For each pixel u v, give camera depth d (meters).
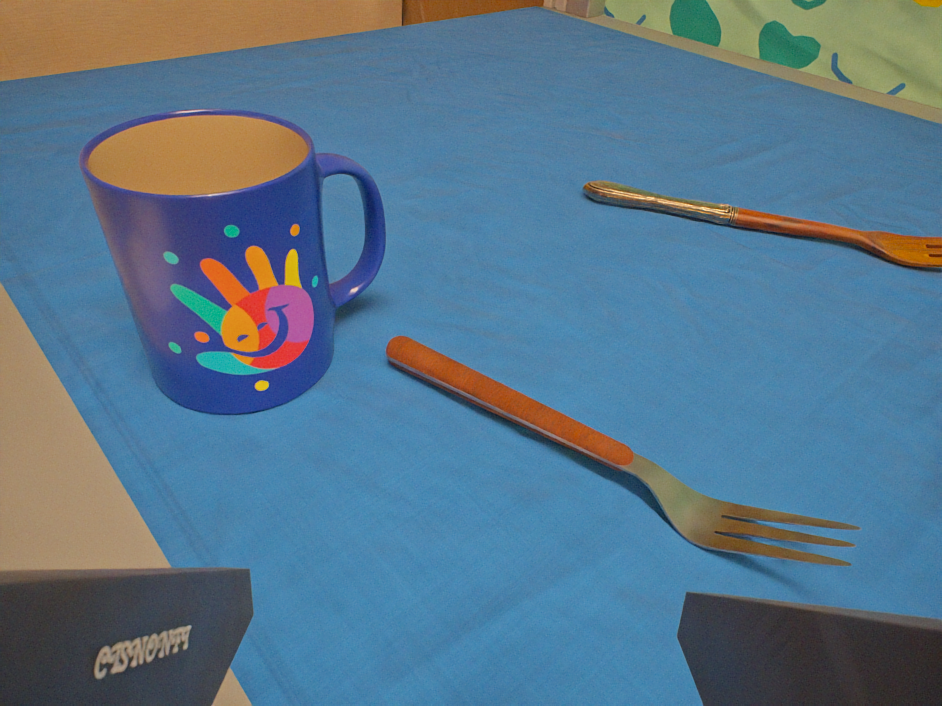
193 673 0.098
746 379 0.312
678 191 0.470
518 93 0.617
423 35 0.755
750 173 0.503
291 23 1.306
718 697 0.105
